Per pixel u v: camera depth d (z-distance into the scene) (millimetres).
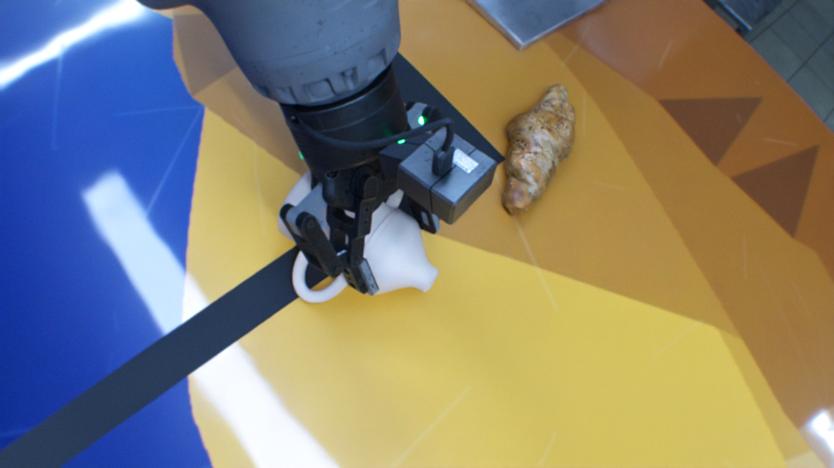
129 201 524
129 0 618
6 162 516
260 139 573
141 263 503
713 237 619
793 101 741
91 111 554
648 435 517
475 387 510
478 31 678
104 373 459
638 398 530
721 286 596
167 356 475
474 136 615
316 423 476
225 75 596
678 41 740
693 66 725
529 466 489
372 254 472
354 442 475
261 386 480
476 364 519
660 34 738
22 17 586
